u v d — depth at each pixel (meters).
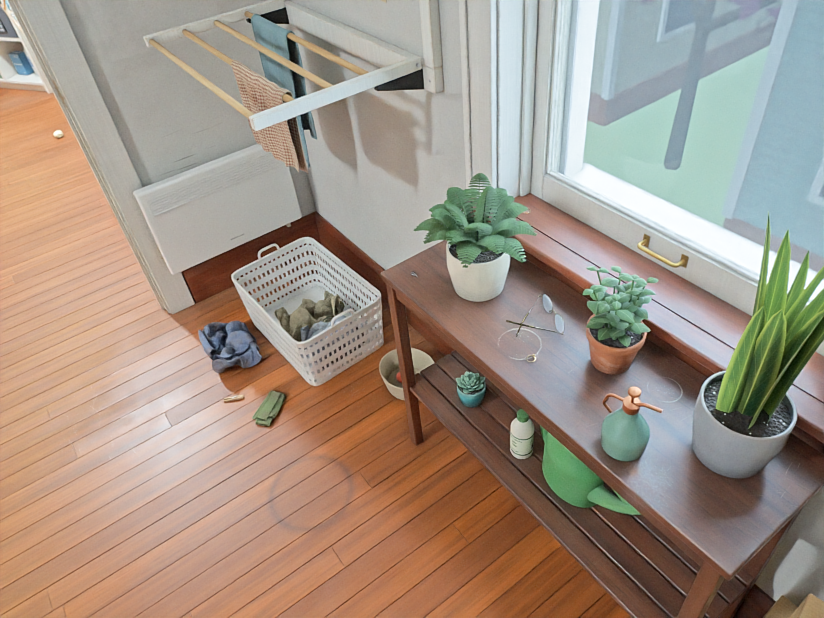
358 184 2.317
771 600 1.449
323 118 2.303
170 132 2.282
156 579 1.799
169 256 2.442
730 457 1.032
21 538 1.937
